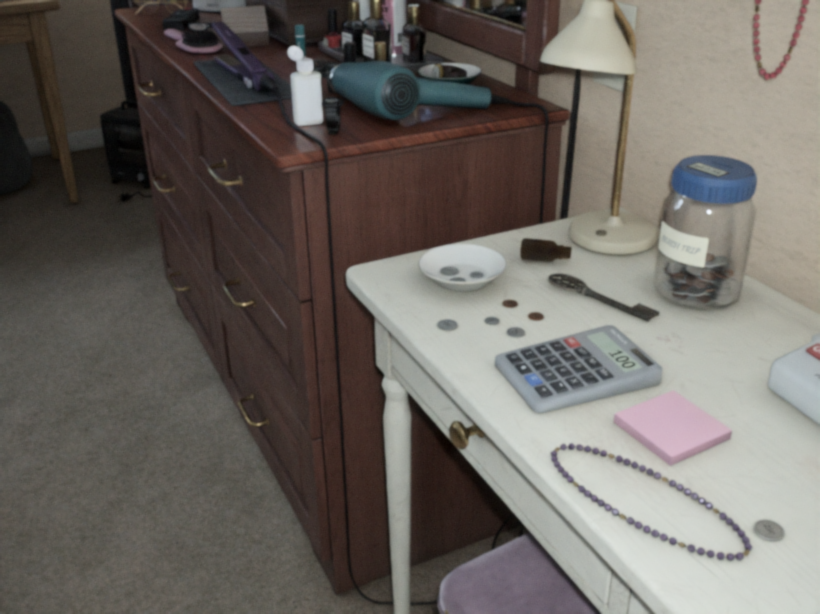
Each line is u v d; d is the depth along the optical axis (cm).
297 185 121.2
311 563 167.7
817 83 95.8
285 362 148.0
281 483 171.6
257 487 187.4
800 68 97.4
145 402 215.7
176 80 176.2
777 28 98.9
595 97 132.0
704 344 94.3
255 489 186.8
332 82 139.8
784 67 93.1
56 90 310.4
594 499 72.1
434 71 146.8
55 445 200.8
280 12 175.0
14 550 171.1
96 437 203.4
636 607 73.7
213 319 198.8
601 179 135.3
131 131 336.5
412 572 165.4
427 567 166.5
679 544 67.4
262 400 170.5
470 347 94.4
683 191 96.3
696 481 74.6
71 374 227.2
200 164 173.1
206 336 214.2
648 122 122.5
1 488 187.6
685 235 97.0
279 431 162.9
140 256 290.2
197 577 164.7
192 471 192.2
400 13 162.4
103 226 312.8
